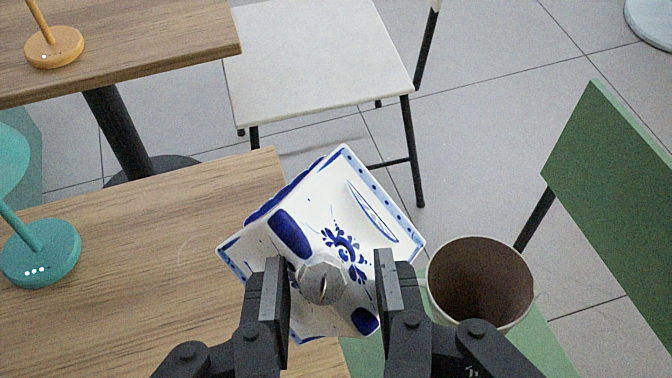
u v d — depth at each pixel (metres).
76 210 0.713
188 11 0.945
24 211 0.715
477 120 1.769
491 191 1.608
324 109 1.201
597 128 0.709
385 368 0.151
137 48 0.894
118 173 1.673
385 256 0.205
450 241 0.773
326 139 1.747
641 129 0.652
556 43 1.967
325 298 0.195
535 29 2.015
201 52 0.887
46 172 1.712
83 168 1.716
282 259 0.208
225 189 0.723
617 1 2.091
